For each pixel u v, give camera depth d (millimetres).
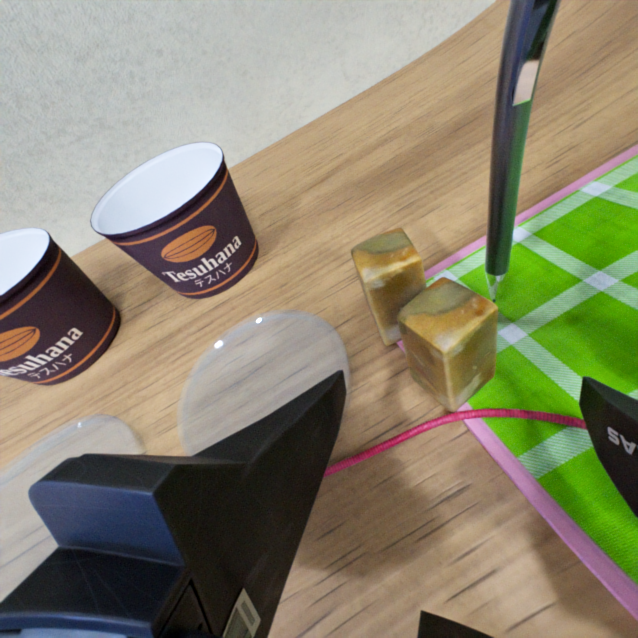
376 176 279
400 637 118
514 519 125
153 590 61
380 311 157
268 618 89
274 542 89
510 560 120
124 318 273
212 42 312
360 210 260
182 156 255
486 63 326
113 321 262
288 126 378
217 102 339
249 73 335
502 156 112
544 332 157
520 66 92
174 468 61
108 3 284
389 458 150
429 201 241
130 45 296
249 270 258
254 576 82
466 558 123
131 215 256
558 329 156
